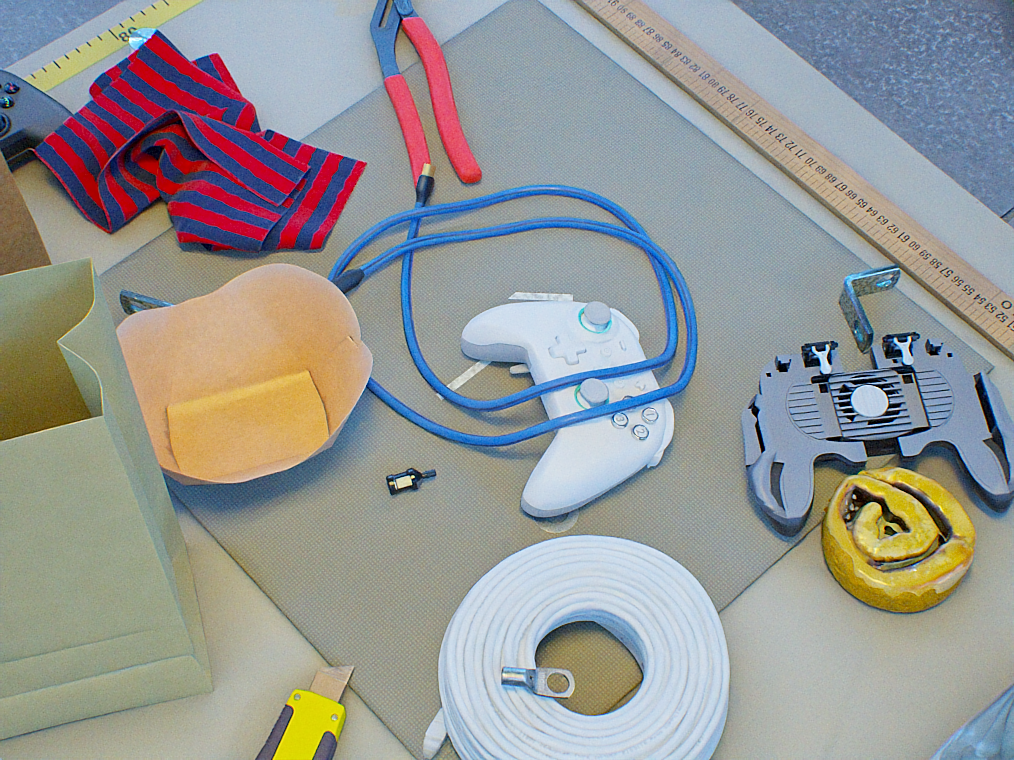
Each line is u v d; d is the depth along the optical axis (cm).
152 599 94.3
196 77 130.0
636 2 134.4
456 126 126.4
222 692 105.7
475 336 115.0
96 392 83.2
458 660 100.5
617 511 111.7
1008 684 105.8
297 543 110.5
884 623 108.0
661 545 110.5
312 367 116.9
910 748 103.7
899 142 128.0
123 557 89.9
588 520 111.4
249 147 124.8
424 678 105.8
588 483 108.9
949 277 120.8
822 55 245.0
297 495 112.4
